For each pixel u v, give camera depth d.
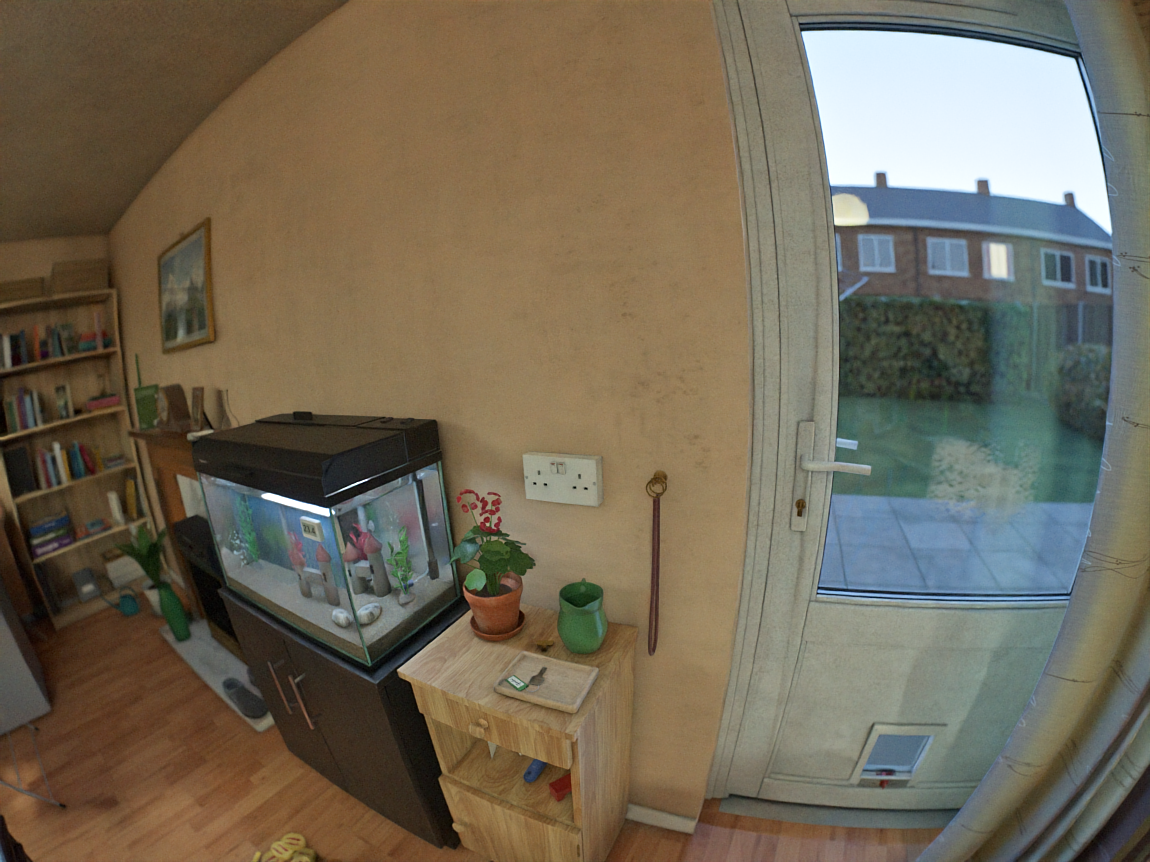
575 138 0.755
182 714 1.333
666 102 0.670
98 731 1.093
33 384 1.739
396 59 0.875
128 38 0.667
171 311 1.600
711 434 0.774
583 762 0.700
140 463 2.289
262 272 1.238
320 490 0.731
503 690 0.724
